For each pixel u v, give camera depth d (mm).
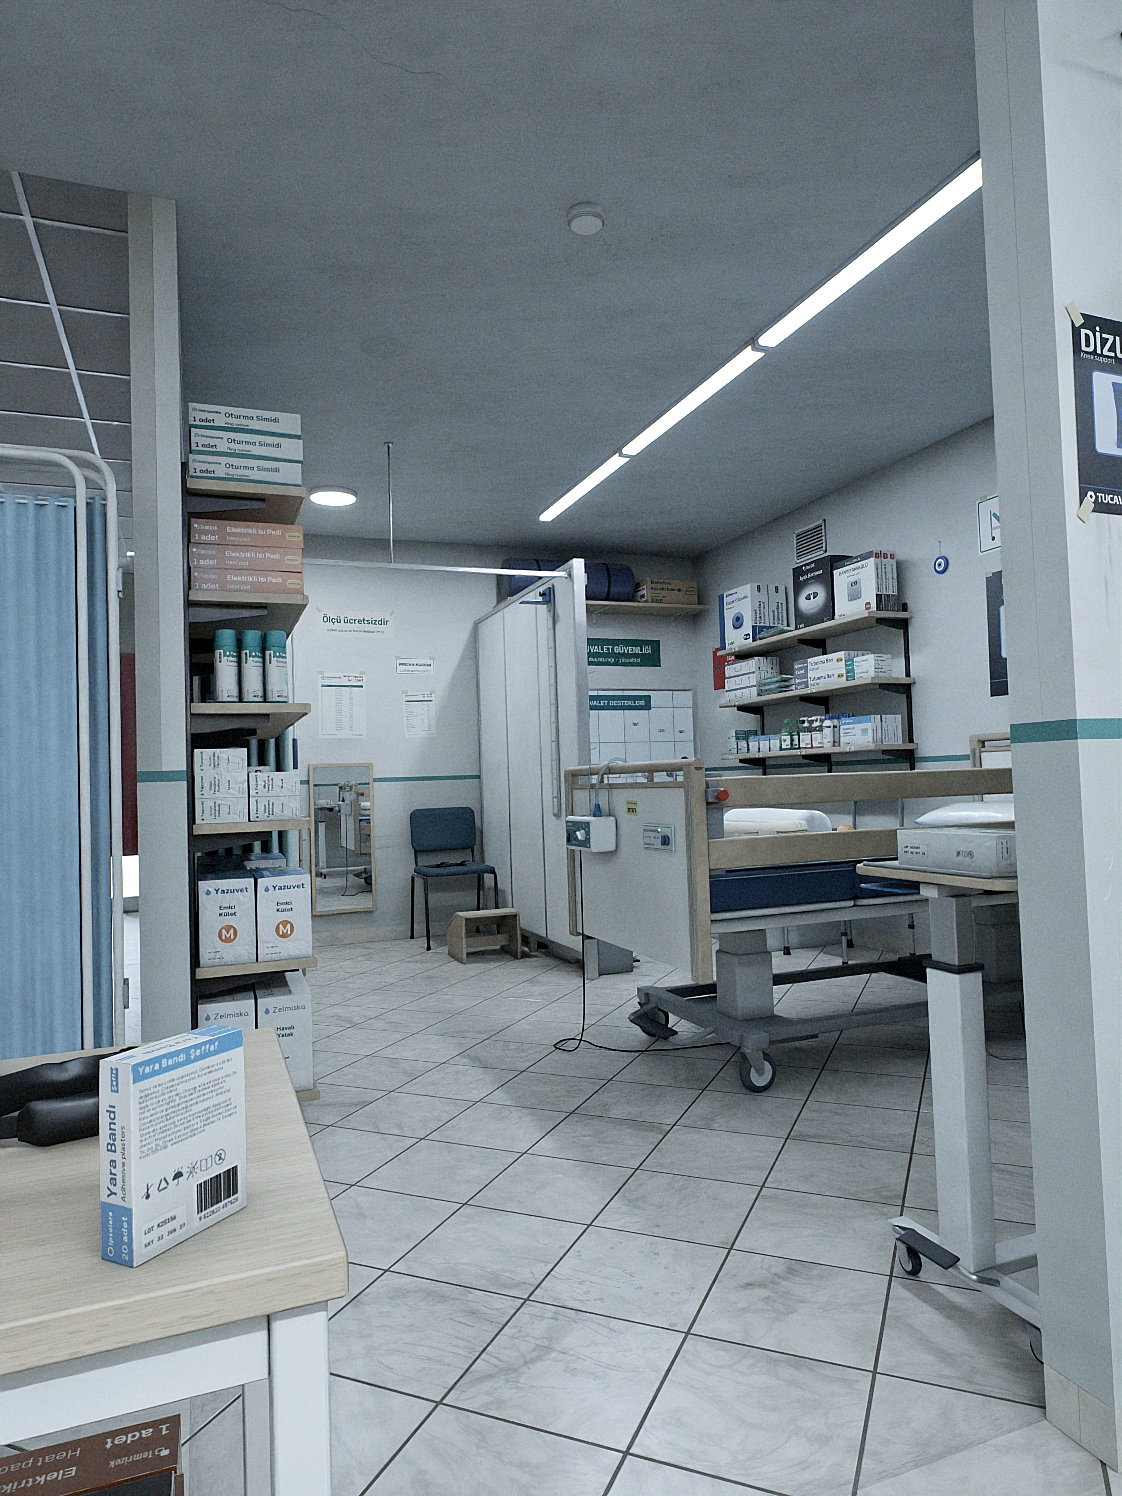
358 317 3266
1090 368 1386
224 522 2708
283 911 2714
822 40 2100
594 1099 2905
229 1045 551
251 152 2404
